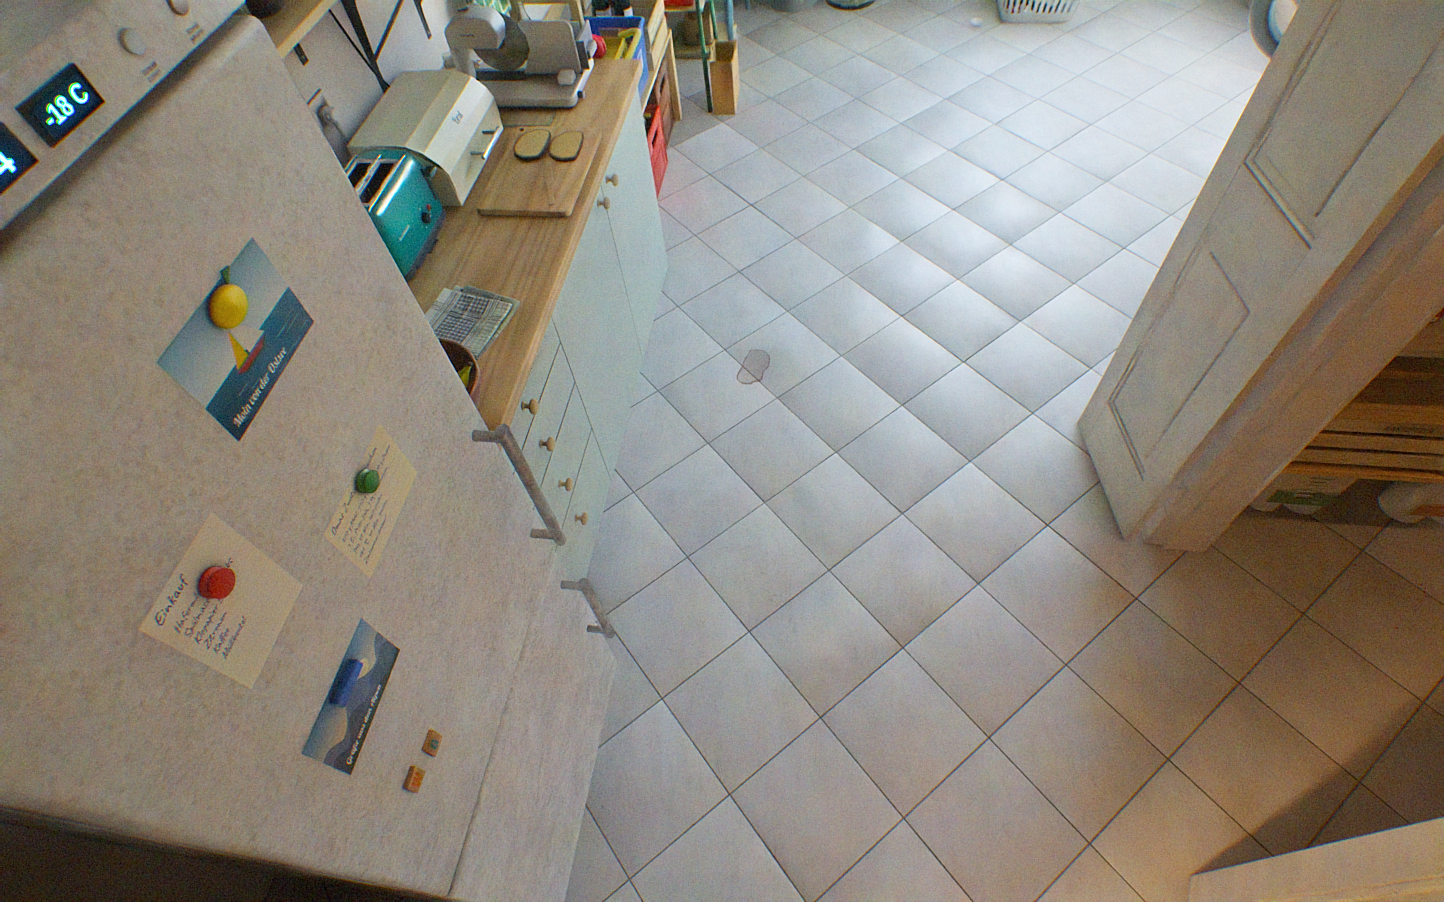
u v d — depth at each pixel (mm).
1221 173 1600
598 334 2064
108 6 518
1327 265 1331
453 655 1071
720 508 2322
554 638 1488
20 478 476
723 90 3537
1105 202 3036
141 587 567
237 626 664
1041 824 1751
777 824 1792
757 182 3288
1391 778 1753
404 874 978
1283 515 2167
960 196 3127
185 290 588
